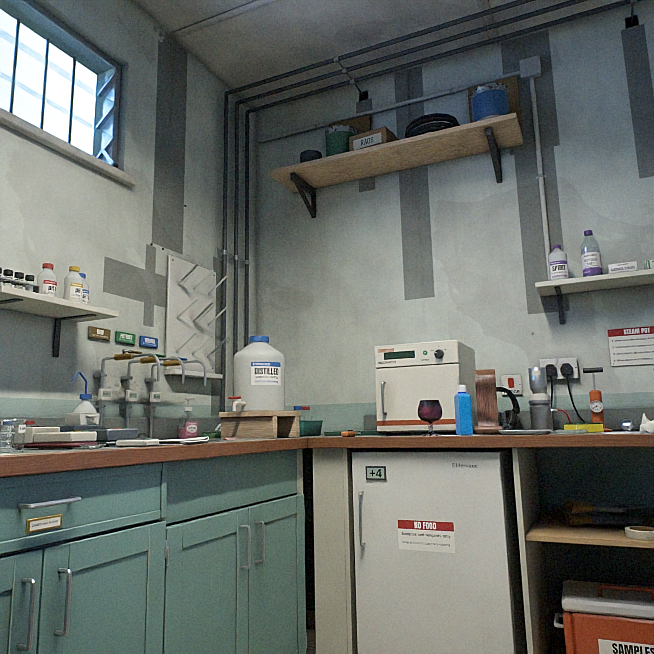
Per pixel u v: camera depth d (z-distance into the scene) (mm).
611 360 2354
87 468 1265
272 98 3221
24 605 1121
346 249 2959
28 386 1837
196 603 1582
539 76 2656
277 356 2282
